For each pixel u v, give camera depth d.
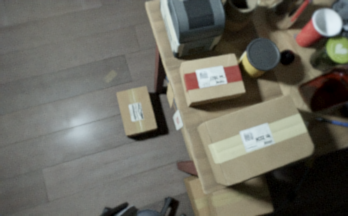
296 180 1.566
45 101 1.533
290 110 0.627
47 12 1.653
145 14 1.711
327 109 0.749
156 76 1.283
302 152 0.607
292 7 0.699
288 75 0.761
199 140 0.697
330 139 0.731
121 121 1.548
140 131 1.405
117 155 1.504
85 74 1.589
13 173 1.434
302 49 0.783
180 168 1.372
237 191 1.158
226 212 1.135
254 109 0.619
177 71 0.734
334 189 1.574
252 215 1.142
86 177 1.464
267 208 1.154
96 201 1.442
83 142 1.503
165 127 1.563
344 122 0.746
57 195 1.430
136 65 1.632
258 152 0.598
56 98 1.543
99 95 1.569
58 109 1.530
